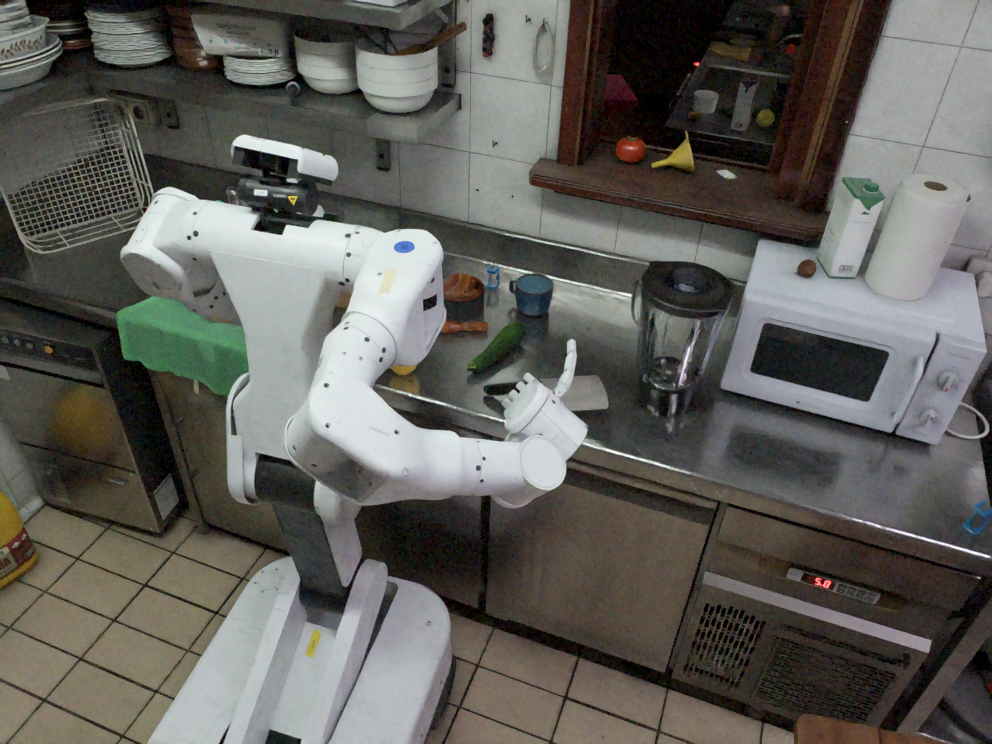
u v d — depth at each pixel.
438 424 1.762
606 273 2.059
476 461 1.008
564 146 1.893
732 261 1.932
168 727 1.600
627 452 1.609
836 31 1.575
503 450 1.037
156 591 2.291
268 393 1.300
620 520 1.742
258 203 1.162
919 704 1.772
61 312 2.011
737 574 1.741
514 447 1.049
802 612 1.709
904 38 1.531
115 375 2.050
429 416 1.741
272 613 1.669
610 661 2.169
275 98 1.862
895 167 1.673
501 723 2.021
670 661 2.014
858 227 1.584
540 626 2.088
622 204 1.928
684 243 1.950
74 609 2.233
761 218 1.739
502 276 2.127
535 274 1.994
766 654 1.829
